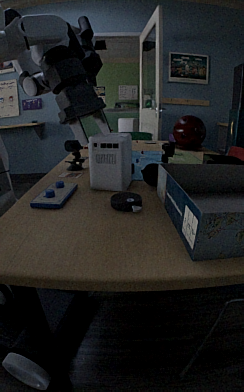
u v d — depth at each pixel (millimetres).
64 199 509
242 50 2404
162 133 2957
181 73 2594
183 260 308
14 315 804
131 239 367
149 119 2338
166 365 741
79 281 279
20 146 3066
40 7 2254
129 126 3768
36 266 298
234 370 674
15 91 2716
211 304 1031
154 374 708
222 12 2207
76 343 853
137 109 4505
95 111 475
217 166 539
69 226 411
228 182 558
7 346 661
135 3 2236
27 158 3141
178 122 1202
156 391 641
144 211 469
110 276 282
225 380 643
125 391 648
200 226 279
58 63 371
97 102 434
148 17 2312
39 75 697
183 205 349
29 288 402
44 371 603
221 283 279
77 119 407
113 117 4622
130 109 4511
